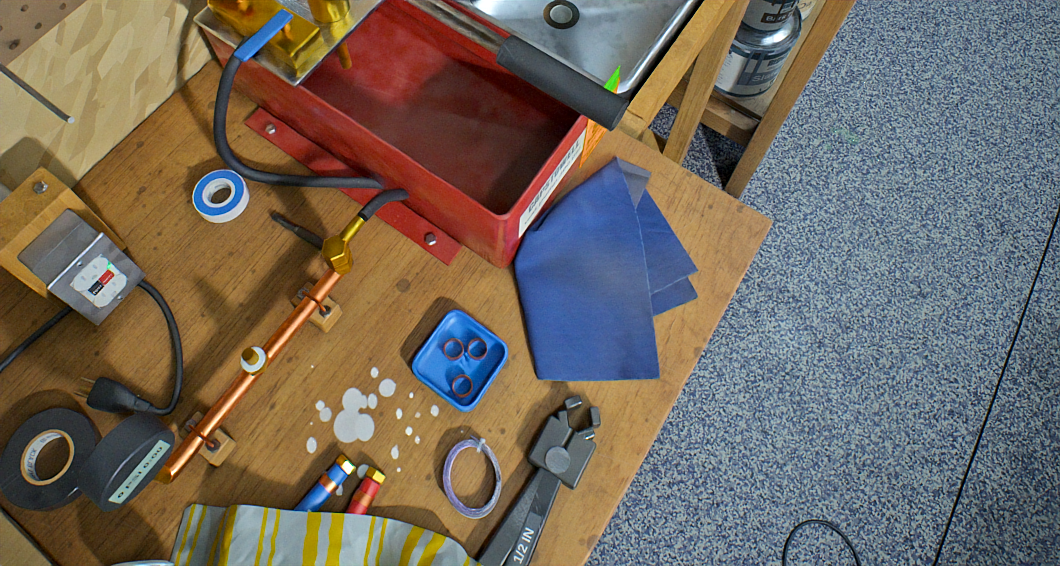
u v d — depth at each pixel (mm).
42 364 781
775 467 1564
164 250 845
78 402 764
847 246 1808
